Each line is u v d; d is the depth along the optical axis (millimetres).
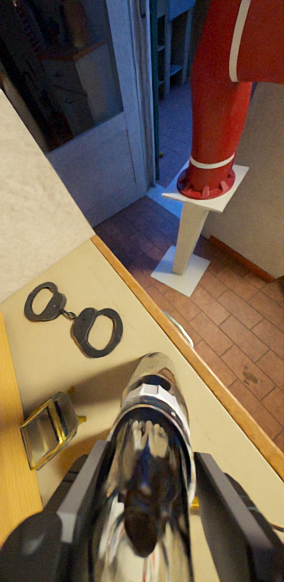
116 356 230
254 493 151
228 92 287
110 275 289
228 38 205
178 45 2216
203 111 326
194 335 1010
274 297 995
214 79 259
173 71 2311
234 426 173
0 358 232
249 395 836
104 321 256
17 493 159
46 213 248
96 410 208
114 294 272
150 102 1040
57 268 325
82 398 218
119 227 1542
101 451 56
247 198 799
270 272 975
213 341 973
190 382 198
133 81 930
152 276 1233
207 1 201
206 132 358
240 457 163
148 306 249
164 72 2168
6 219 220
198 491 56
